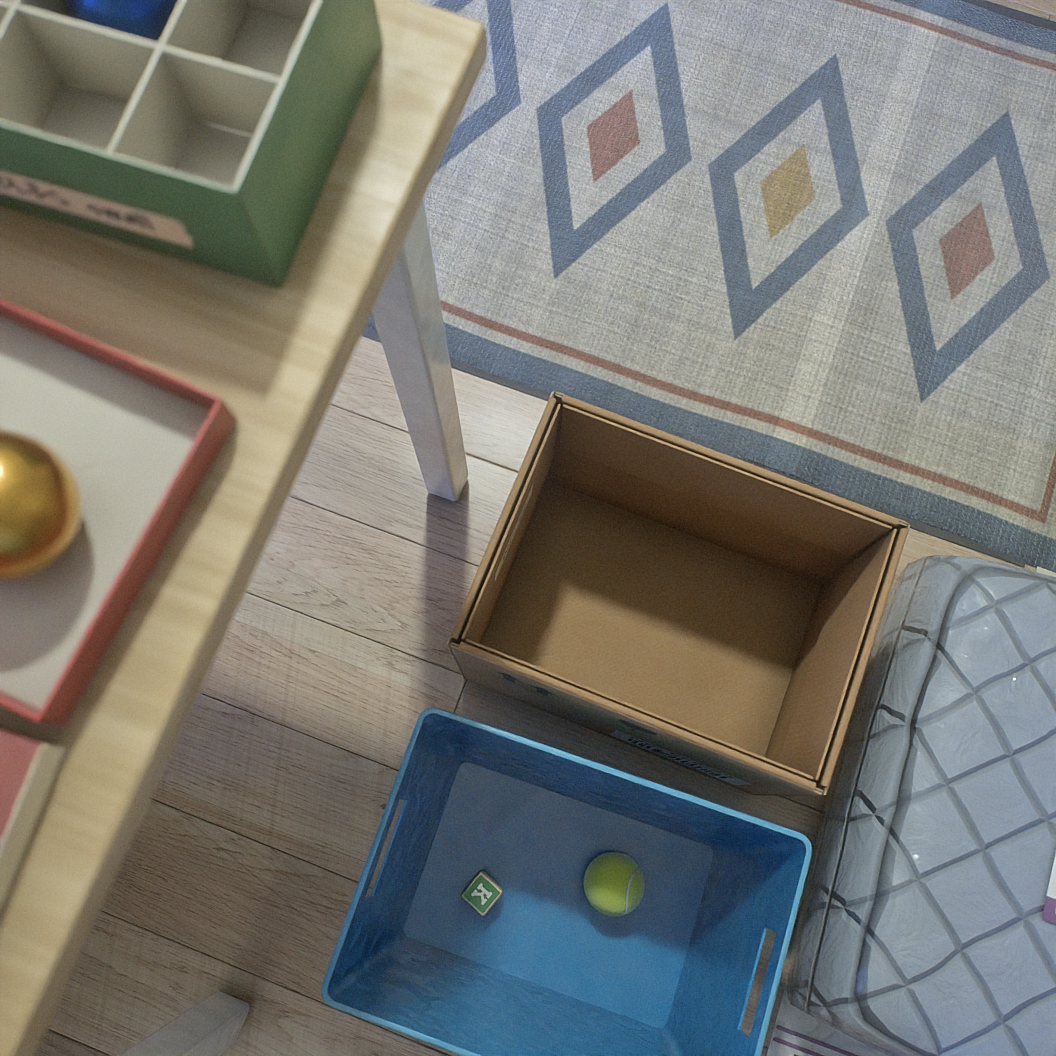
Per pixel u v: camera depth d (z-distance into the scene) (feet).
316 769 3.824
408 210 1.724
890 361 4.232
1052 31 4.644
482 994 3.318
